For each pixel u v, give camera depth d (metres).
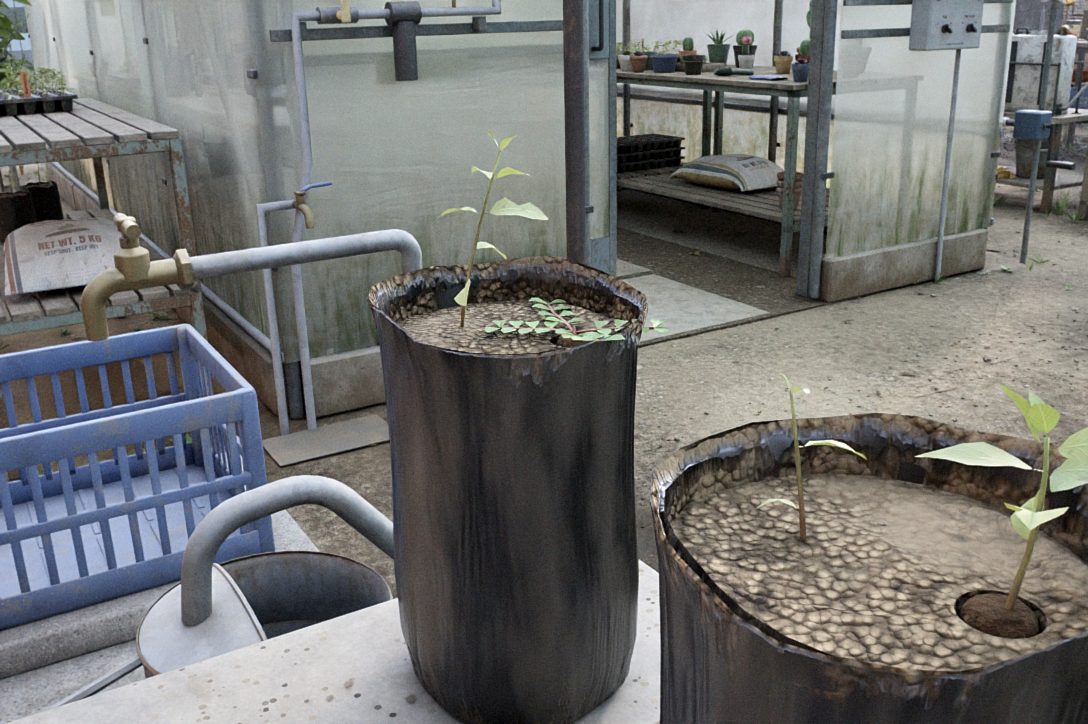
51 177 6.854
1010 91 5.485
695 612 0.261
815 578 0.276
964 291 4.021
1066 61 5.261
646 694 0.514
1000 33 4.022
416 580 0.484
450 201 2.956
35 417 1.389
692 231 5.133
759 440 0.326
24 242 2.617
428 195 2.914
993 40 4.009
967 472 0.314
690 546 0.291
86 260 2.614
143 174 4.144
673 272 4.362
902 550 0.284
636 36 6.145
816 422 0.330
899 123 3.849
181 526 1.337
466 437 0.434
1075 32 7.283
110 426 1.125
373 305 0.460
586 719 0.497
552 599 0.457
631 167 5.471
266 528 1.256
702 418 2.841
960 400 2.930
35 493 1.103
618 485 0.467
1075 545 0.280
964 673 0.210
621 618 0.489
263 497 0.736
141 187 4.235
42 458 1.096
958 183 4.127
